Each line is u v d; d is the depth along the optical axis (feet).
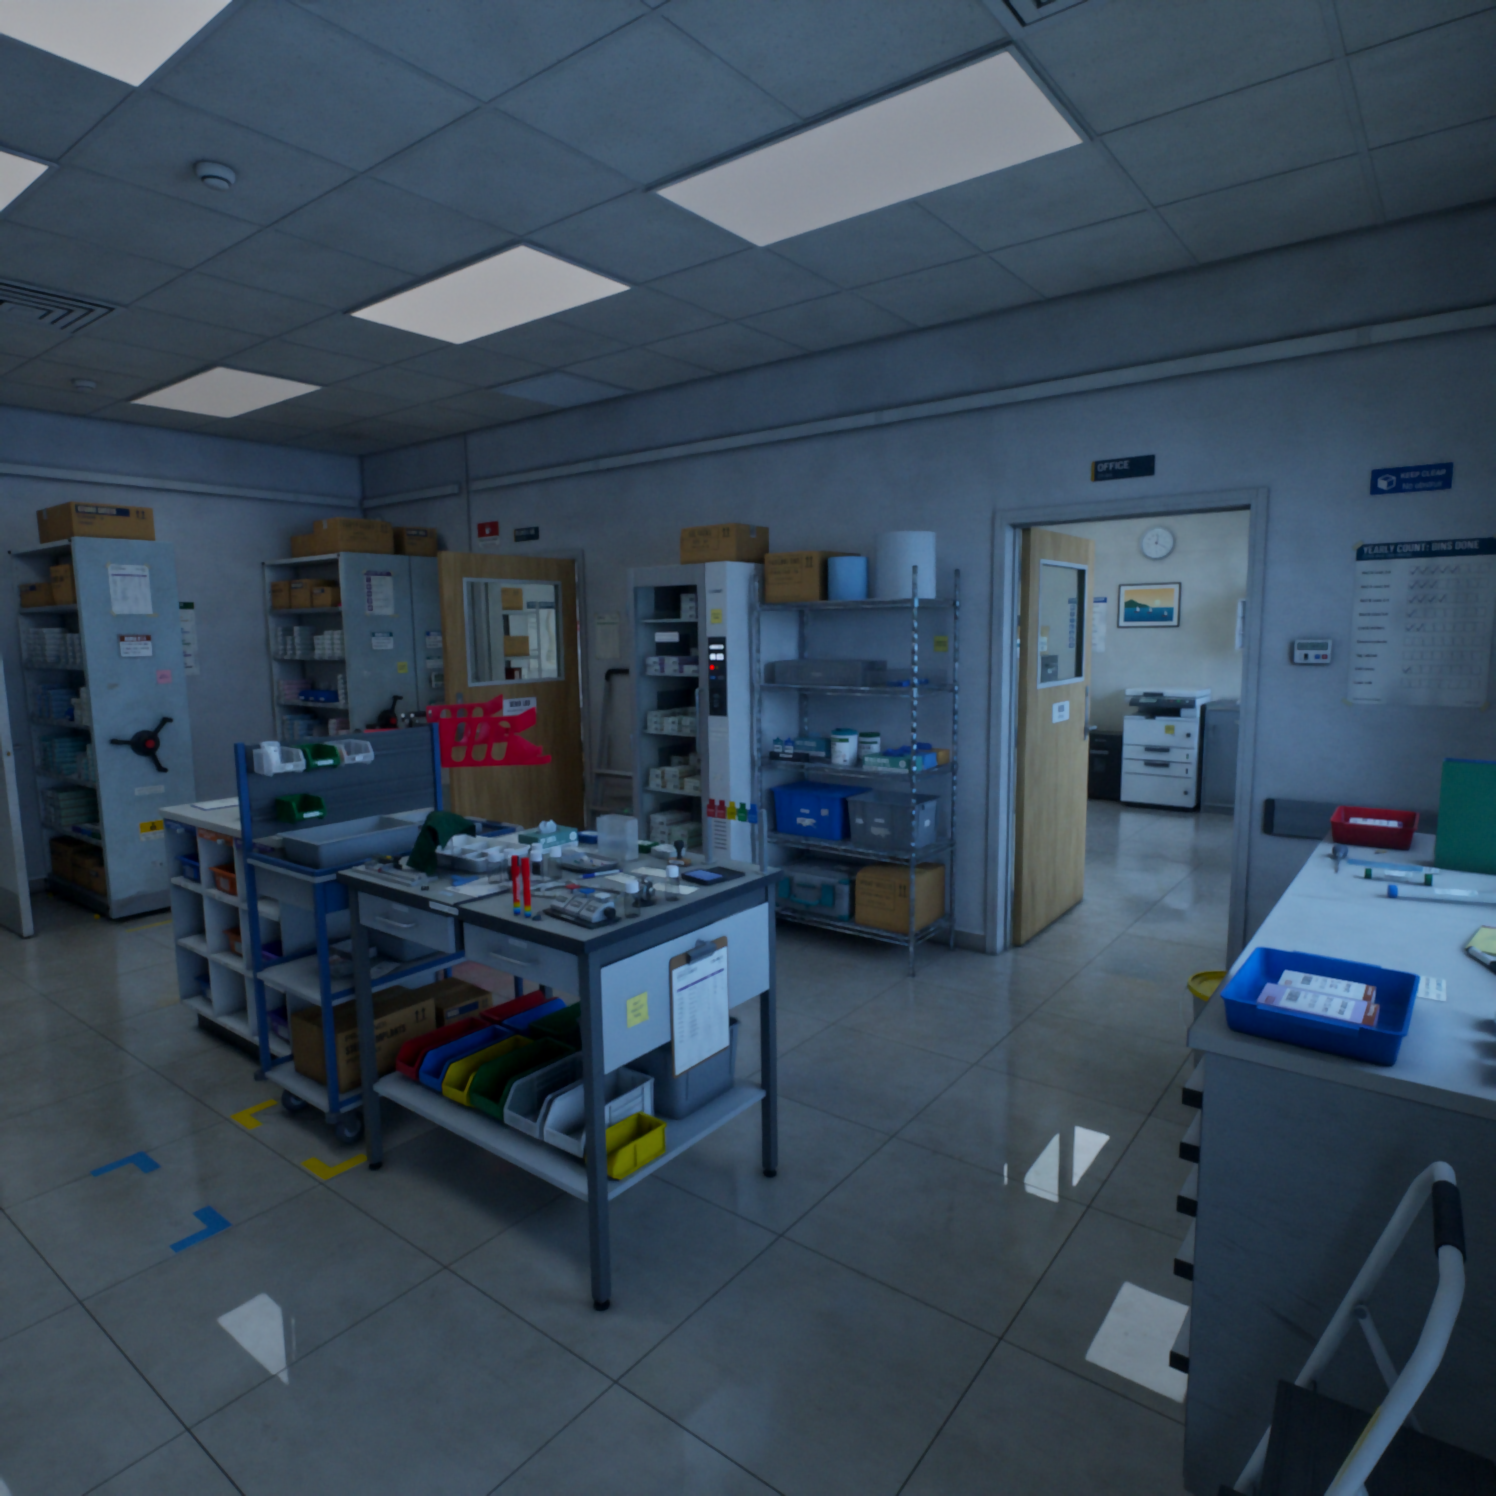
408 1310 7.345
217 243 11.101
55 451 19.324
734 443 16.978
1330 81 8.086
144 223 10.536
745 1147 9.580
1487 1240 4.456
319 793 10.565
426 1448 6.100
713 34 7.326
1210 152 9.282
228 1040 12.189
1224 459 12.321
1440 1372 4.632
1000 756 14.625
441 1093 8.972
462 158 9.190
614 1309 7.324
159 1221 8.506
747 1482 5.825
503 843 9.418
